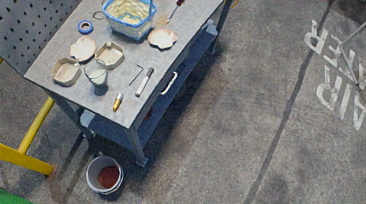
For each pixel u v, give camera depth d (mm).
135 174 1644
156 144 1687
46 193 1467
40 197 1454
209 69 1803
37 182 1449
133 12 800
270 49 1956
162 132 1699
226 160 1815
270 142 1913
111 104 813
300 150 1983
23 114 1419
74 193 1527
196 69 1775
